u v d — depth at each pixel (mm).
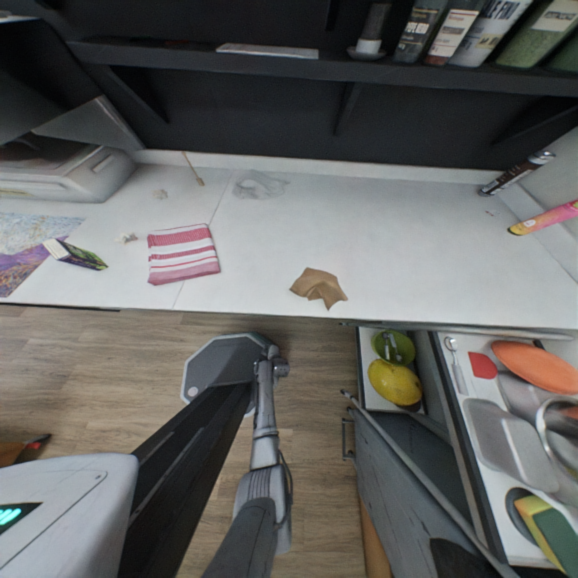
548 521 274
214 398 624
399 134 465
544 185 477
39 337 1060
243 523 200
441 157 521
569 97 341
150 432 859
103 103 414
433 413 753
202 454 350
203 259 373
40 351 1021
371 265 398
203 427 445
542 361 365
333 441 869
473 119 424
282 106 416
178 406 916
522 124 410
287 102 408
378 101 398
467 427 361
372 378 770
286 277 372
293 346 1093
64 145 433
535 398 351
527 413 356
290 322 1170
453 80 300
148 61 295
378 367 781
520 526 290
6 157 396
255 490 272
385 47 321
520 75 291
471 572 304
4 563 108
